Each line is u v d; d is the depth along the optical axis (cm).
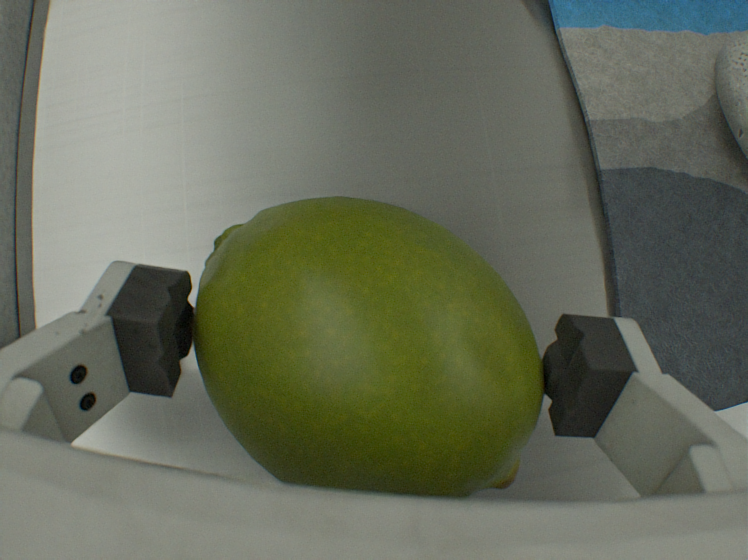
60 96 14.1
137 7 14.5
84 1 14.4
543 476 13.7
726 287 14.4
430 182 14.4
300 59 14.6
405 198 14.3
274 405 7.9
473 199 14.4
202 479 5.1
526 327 9.2
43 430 6.4
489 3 15.2
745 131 12.2
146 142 14.1
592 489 13.8
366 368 7.6
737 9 15.4
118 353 8.4
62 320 7.6
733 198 14.7
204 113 14.3
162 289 8.7
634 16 15.1
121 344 8.3
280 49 14.6
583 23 14.9
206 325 8.8
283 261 8.3
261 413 8.1
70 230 13.7
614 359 8.7
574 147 14.8
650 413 8.2
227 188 14.1
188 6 14.6
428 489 8.1
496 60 14.9
